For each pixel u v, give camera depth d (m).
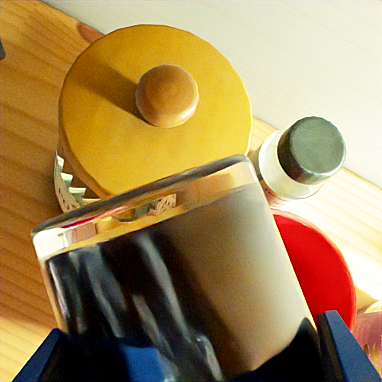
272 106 0.468
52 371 0.148
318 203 0.481
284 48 0.398
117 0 0.433
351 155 0.479
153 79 0.284
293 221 0.371
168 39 0.320
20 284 0.419
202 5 0.396
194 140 0.310
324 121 0.378
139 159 0.302
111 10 0.448
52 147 0.446
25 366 0.149
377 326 0.405
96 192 0.303
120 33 0.315
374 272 0.478
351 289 0.367
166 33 0.321
